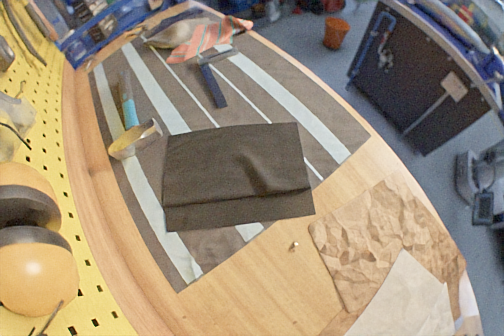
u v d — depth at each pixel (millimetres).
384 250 292
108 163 353
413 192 323
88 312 131
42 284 60
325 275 287
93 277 178
